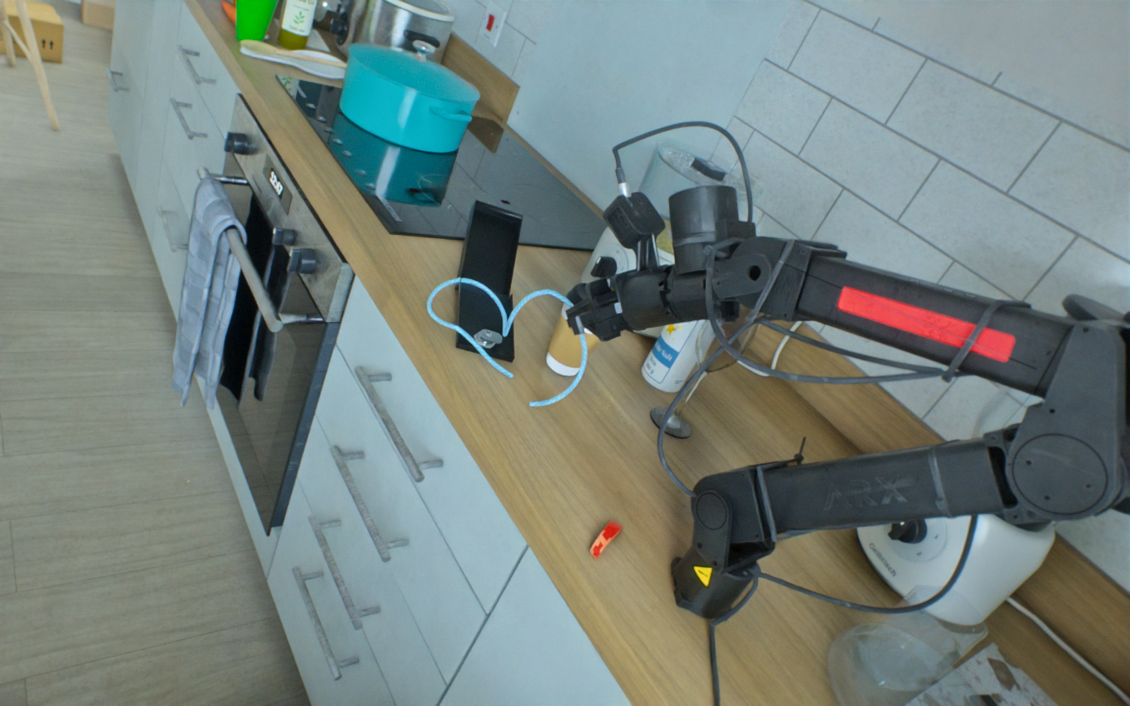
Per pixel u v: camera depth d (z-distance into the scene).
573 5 1.548
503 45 1.753
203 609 1.462
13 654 1.262
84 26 3.629
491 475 0.762
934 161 0.997
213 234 1.261
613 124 1.467
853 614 0.764
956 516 0.499
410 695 0.959
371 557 1.035
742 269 0.601
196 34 1.669
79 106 2.944
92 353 1.898
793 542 0.827
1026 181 0.912
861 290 0.537
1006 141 0.928
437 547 0.892
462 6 1.885
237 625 1.463
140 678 1.311
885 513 0.532
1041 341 0.452
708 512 0.635
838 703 0.654
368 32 1.572
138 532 1.541
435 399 0.845
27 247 2.132
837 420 1.104
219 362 1.422
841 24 1.094
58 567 1.415
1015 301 0.486
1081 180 0.867
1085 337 0.421
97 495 1.573
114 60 2.485
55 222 2.278
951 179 0.981
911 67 1.017
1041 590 0.899
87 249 2.233
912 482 0.516
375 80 1.280
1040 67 0.899
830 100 1.112
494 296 0.969
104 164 2.664
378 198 1.119
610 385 0.950
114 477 1.626
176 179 1.851
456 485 0.853
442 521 0.880
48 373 1.788
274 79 1.381
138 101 2.193
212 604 1.478
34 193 2.356
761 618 0.705
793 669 0.666
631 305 0.706
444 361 0.848
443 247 1.084
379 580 1.018
